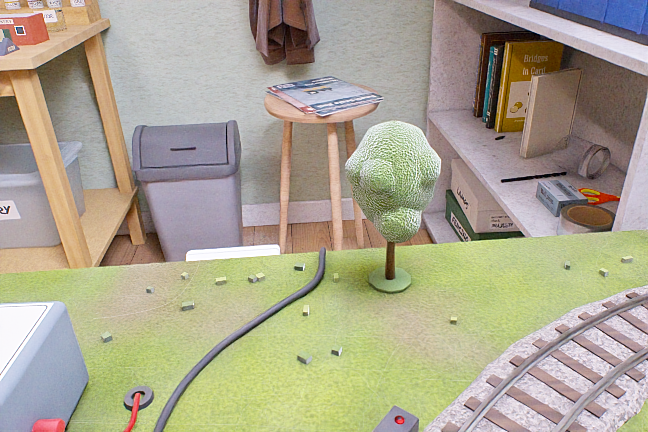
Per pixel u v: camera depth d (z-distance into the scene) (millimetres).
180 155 1614
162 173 1600
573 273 411
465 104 1792
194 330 366
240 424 295
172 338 359
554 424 282
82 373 310
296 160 1967
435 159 343
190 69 1781
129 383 324
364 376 323
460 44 1695
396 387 315
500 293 391
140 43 1729
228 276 422
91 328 371
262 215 2054
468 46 1700
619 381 307
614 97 1335
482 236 1609
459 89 1765
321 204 2051
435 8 1637
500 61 1527
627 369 312
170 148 1596
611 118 1353
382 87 1861
